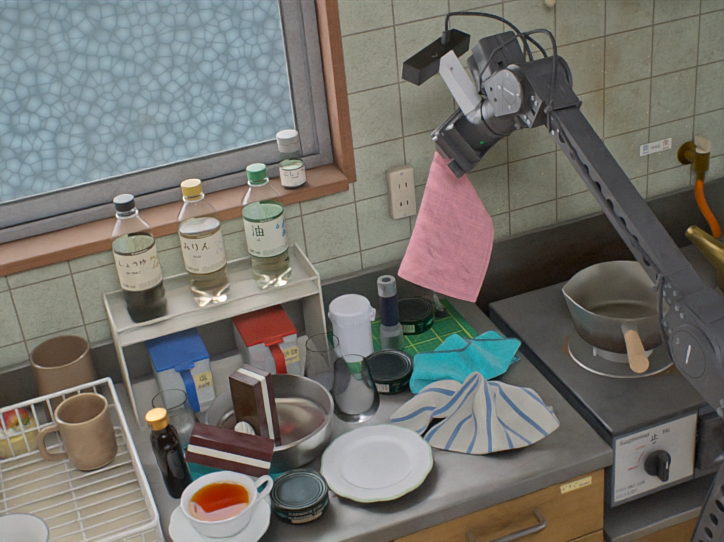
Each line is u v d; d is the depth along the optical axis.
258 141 1.913
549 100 1.327
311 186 1.880
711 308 1.184
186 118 1.848
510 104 1.369
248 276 1.859
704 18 2.039
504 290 2.138
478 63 1.442
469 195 1.605
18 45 1.700
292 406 1.795
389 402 1.796
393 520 1.558
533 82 1.336
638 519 1.764
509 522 1.647
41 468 1.695
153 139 1.844
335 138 1.907
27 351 1.851
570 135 1.316
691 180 2.199
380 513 1.572
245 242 1.906
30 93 1.739
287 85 1.886
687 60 2.067
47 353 1.812
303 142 1.928
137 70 1.783
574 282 1.866
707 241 1.894
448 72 1.475
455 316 1.995
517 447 1.655
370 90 1.863
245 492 1.562
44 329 1.844
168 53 1.789
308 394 1.788
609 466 1.726
